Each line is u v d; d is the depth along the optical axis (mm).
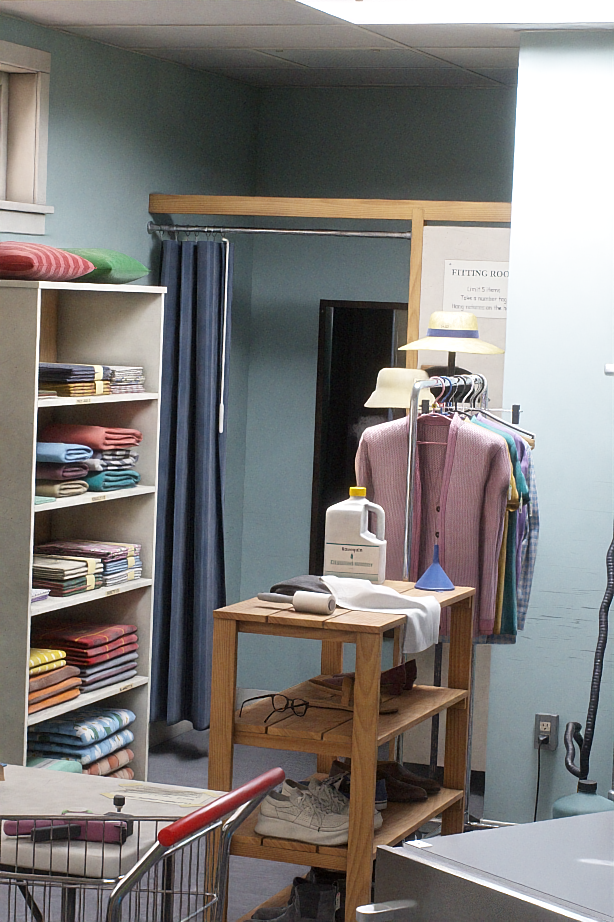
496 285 7728
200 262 8087
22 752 6636
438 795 6120
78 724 7167
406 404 7144
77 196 7632
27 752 7188
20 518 6593
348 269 9053
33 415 6557
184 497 8221
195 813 3377
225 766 5557
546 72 6911
